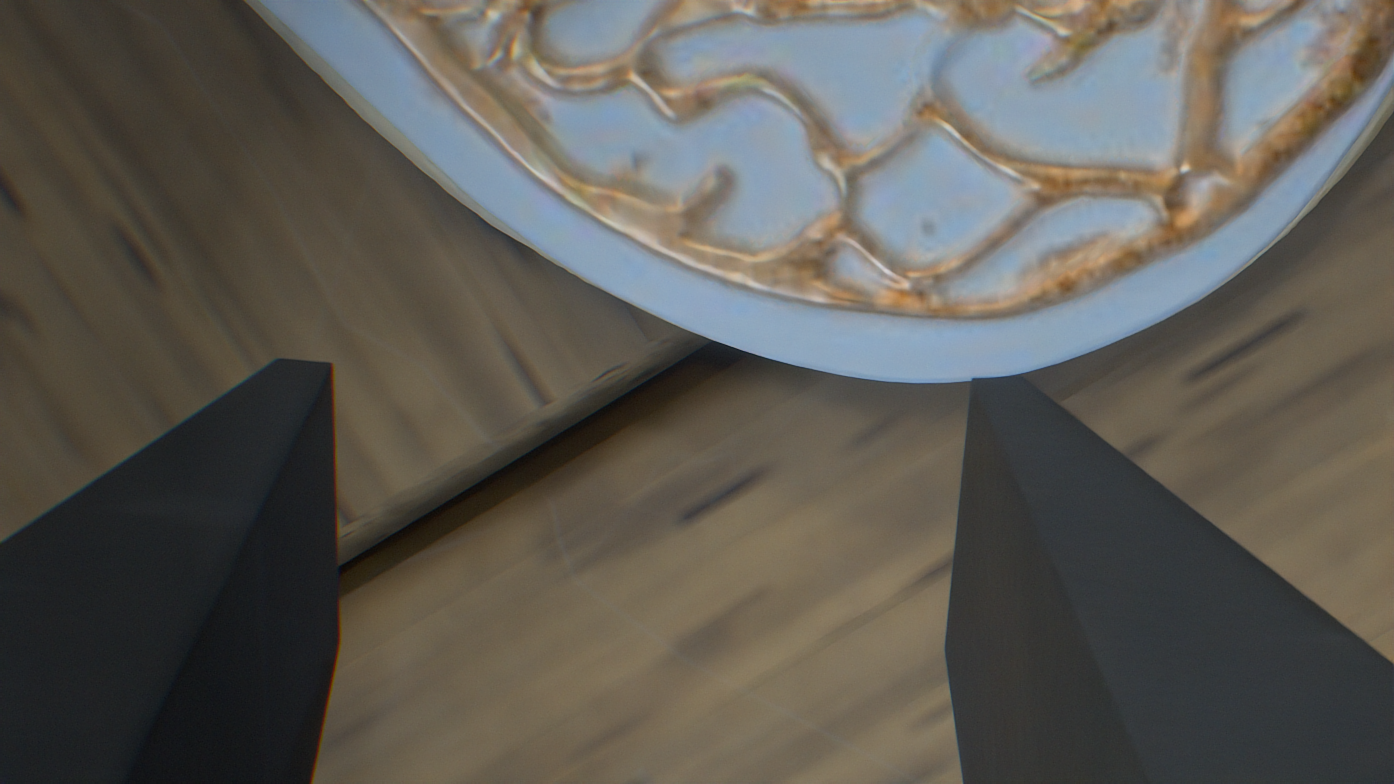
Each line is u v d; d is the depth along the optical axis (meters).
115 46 0.194
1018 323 0.187
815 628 0.201
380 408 0.198
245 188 0.196
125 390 0.198
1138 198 0.185
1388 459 0.199
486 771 0.203
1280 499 0.199
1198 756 0.089
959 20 0.182
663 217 0.185
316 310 0.197
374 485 0.199
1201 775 0.088
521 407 0.198
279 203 0.196
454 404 0.198
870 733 0.202
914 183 0.185
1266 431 0.198
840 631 0.201
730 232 0.186
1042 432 0.105
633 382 0.200
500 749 0.203
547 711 0.202
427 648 0.201
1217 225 0.185
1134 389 0.198
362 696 0.202
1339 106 0.183
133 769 0.085
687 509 0.199
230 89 0.194
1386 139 0.194
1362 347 0.197
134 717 0.087
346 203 0.196
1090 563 0.098
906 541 0.200
